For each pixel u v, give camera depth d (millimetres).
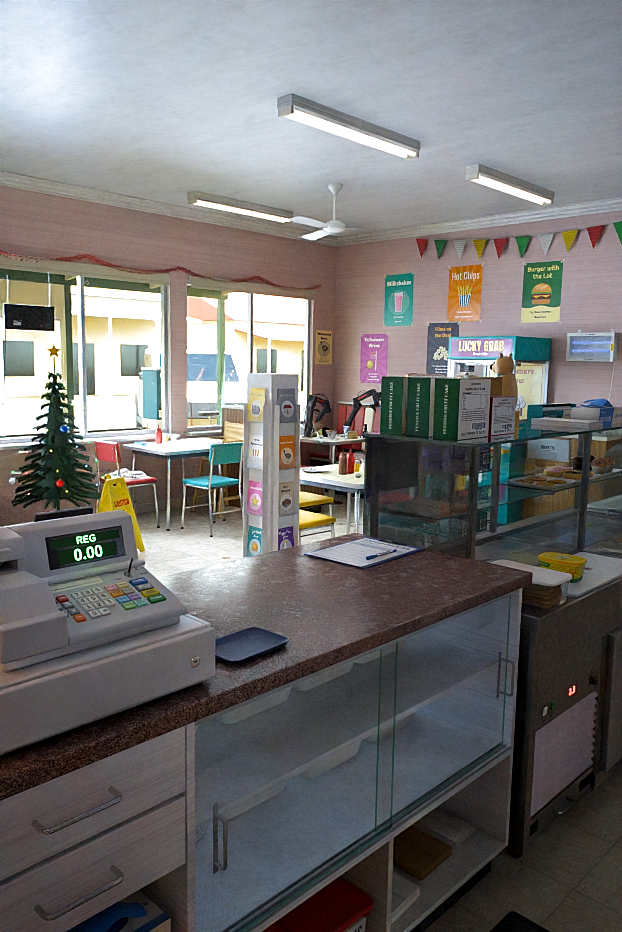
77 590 1325
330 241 9159
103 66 3955
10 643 1126
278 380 3898
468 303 8056
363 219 8040
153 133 5112
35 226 6548
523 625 2229
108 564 1419
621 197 6761
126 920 1362
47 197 6598
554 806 2466
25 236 6494
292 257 8782
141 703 1281
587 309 7155
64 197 6710
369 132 4803
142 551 6098
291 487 4034
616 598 2629
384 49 3677
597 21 3339
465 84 4117
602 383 7112
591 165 5724
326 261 9197
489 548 3127
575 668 2443
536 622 2198
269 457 3923
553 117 4637
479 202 7097
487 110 4531
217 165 5921
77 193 6755
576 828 2549
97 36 3588
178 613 1348
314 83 4142
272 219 7616
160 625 1337
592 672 2548
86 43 3670
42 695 1128
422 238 8403
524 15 3294
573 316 7257
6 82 4211
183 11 3314
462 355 7318
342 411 9347
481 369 8014
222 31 3509
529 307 7567
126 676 1234
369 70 3944
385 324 8866
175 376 7770
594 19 3320
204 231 7843
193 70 3987
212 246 7937
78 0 3230
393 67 3899
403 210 7530
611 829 2547
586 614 2456
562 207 7173
